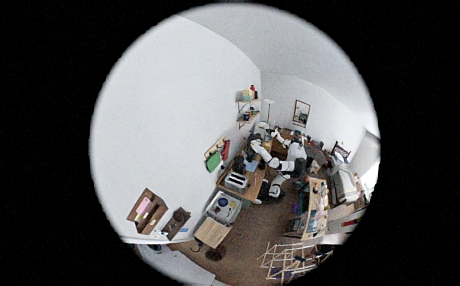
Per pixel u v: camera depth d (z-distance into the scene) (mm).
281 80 1441
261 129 1698
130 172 103
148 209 130
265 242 580
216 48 265
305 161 486
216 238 494
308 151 608
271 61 734
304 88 1166
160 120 263
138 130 151
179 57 135
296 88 1339
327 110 964
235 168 946
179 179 452
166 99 247
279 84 1563
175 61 138
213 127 681
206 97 497
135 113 106
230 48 364
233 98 824
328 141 1397
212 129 676
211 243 407
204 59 283
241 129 1292
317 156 1444
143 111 149
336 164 912
